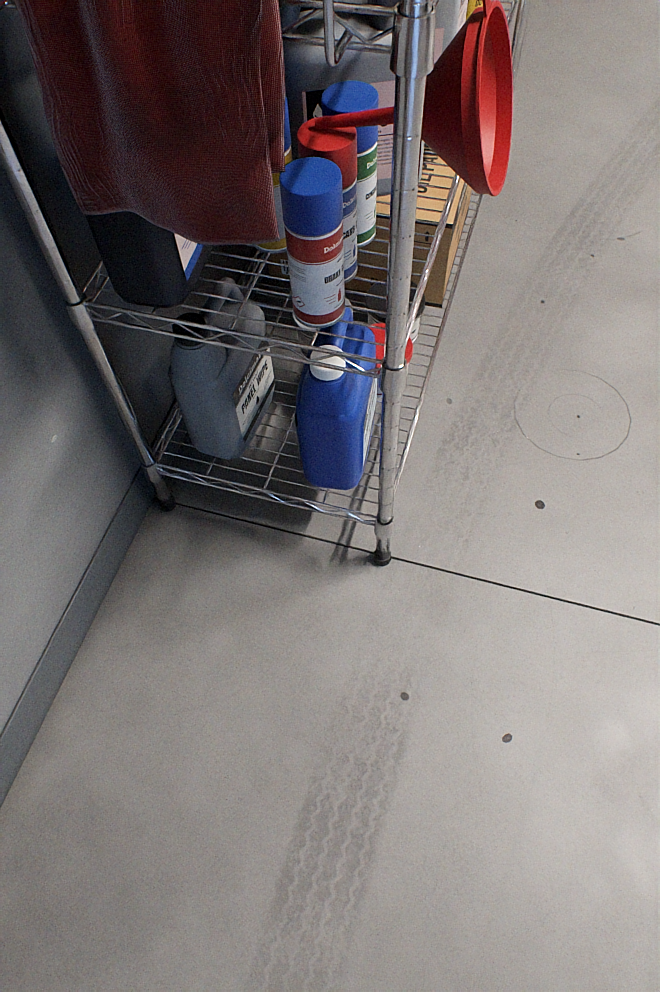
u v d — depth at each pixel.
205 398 1.100
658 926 0.991
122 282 0.883
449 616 1.239
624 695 1.158
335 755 1.125
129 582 1.295
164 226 0.692
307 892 1.028
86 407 1.087
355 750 1.128
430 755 1.120
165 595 1.279
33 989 0.978
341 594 1.268
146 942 1.002
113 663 1.216
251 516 1.358
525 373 1.518
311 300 0.847
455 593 1.261
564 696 1.160
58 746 1.147
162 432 1.355
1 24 0.754
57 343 0.978
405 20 0.518
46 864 1.058
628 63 2.129
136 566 1.311
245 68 0.542
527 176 1.866
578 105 2.025
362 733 1.141
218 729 1.152
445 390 1.502
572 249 1.714
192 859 1.055
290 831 1.070
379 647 1.214
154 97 0.569
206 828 1.076
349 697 1.172
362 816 1.077
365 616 1.245
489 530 1.324
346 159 0.780
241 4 0.504
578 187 1.835
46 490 1.034
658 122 1.969
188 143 0.597
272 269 1.457
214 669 1.204
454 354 1.553
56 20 0.541
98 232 0.823
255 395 1.211
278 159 0.628
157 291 0.883
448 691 1.171
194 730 1.153
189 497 1.385
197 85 0.557
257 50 0.532
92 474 1.150
